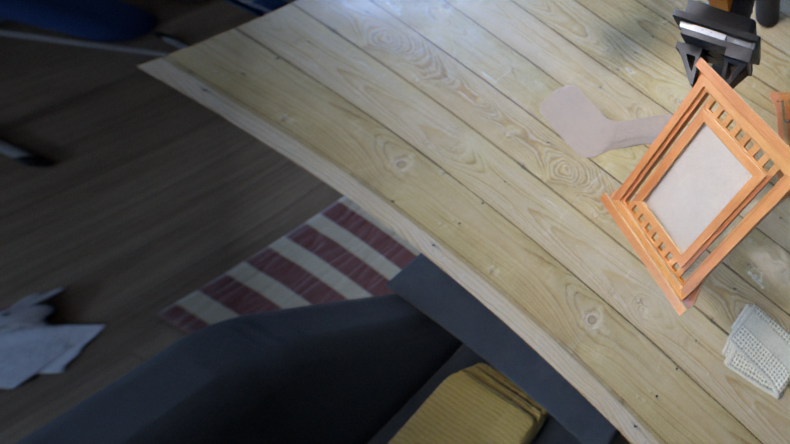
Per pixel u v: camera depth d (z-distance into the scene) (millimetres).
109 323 1446
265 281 1467
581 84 793
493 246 682
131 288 1477
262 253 1495
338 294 1449
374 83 788
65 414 661
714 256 342
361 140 749
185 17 1811
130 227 1540
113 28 1733
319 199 1567
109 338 1433
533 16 848
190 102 1691
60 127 1652
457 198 712
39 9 1644
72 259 1510
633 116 768
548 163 734
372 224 1528
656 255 378
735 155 329
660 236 374
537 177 725
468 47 820
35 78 1709
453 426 868
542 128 759
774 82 794
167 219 1547
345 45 815
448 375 980
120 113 1672
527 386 827
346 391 816
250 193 1576
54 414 1377
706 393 604
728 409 597
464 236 688
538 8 856
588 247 681
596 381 611
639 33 836
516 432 866
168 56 796
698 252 357
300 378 720
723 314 643
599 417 807
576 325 638
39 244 1526
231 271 1477
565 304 649
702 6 324
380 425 967
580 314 644
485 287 660
